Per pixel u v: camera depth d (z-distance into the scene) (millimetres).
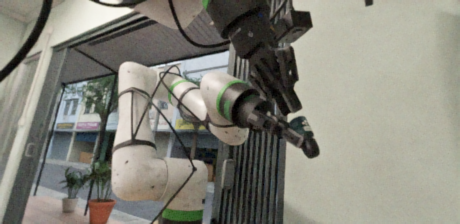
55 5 2982
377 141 792
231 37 390
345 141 843
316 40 998
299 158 914
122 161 647
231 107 502
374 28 886
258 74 409
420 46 794
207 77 610
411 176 722
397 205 723
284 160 984
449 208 661
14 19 3371
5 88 3260
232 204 1091
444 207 667
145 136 714
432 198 685
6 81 3271
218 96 544
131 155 656
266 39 367
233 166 1106
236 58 1278
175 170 711
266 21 377
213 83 578
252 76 449
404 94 784
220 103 539
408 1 847
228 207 1074
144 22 2238
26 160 2411
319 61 968
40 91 2645
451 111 710
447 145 696
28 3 3109
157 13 449
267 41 367
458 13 761
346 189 805
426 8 812
